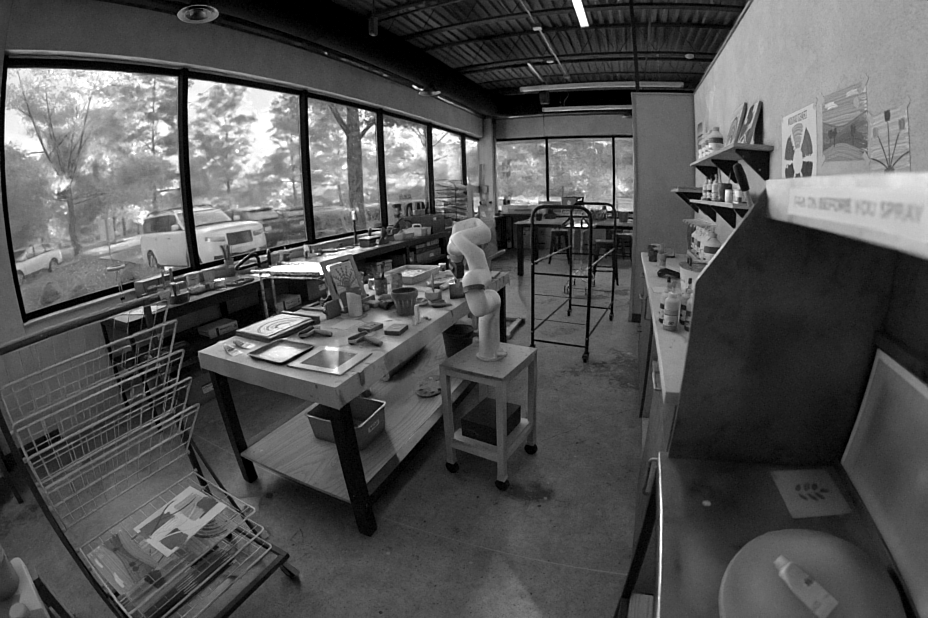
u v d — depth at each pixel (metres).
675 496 0.676
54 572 0.885
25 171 10.492
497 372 1.685
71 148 14.316
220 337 2.724
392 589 1.246
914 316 0.459
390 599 1.201
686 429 0.767
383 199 5.887
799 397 0.659
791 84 1.141
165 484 1.656
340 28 3.070
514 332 4.001
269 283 3.088
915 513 0.349
